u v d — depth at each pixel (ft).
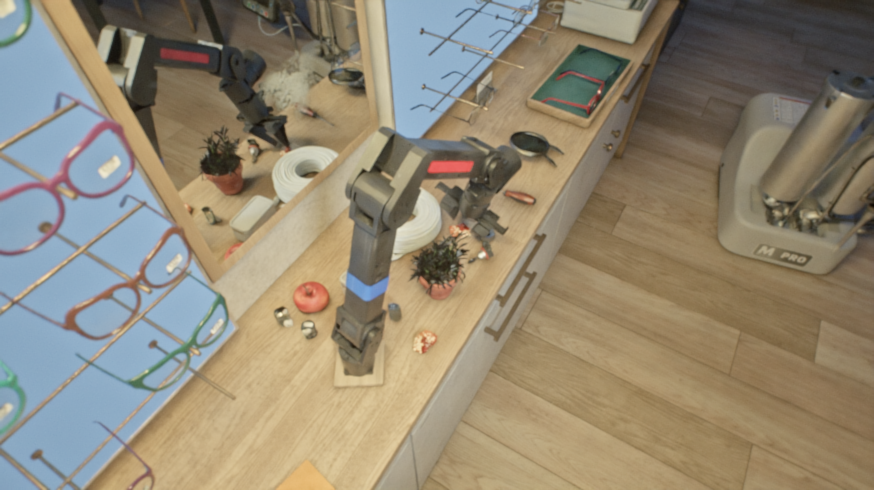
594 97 4.562
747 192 6.698
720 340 6.053
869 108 5.117
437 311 3.407
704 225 7.166
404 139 2.296
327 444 2.870
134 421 2.681
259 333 3.301
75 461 2.445
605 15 5.336
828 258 6.303
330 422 2.946
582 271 6.669
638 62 5.250
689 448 5.282
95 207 2.010
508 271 3.616
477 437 5.345
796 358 5.913
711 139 8.312
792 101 6.964
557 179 4.186
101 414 2.467
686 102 8.920
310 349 3.232
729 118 8.654
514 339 6.052
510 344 6.011
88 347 2.246
